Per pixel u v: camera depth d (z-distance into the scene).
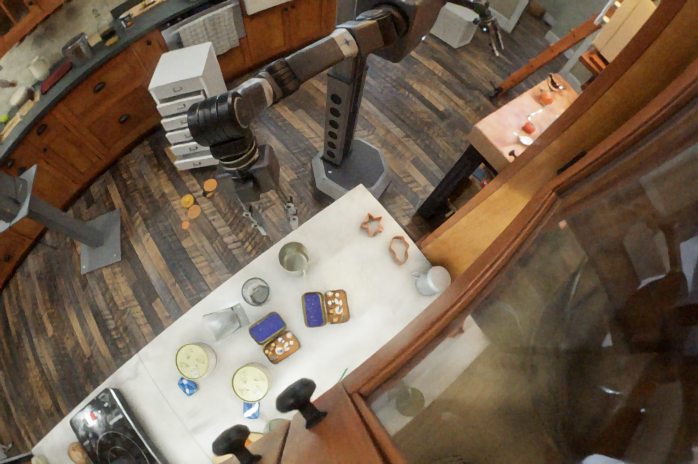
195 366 0.681
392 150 1.931
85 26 1.044
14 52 0.716
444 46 2.275
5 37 0.484
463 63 2.220
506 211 0.436
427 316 0.232
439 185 1.449
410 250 0.820
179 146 1.608
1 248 1.375
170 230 1.784
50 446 0.642
